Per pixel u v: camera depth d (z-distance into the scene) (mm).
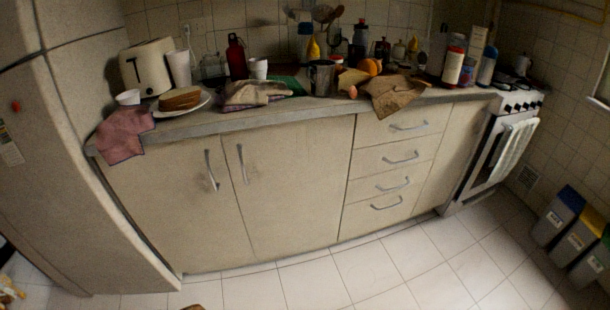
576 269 697
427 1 1099
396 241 1214
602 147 708
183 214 696
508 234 1141
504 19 1251
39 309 577
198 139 571
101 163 506
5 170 335
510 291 827
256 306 914
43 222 470
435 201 1184
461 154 1006
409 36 1202
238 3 880
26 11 222
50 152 387
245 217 785
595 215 696
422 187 1040
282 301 942
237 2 876
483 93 786
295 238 947
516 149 970
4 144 306
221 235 805
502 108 832
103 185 555
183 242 772
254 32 975
